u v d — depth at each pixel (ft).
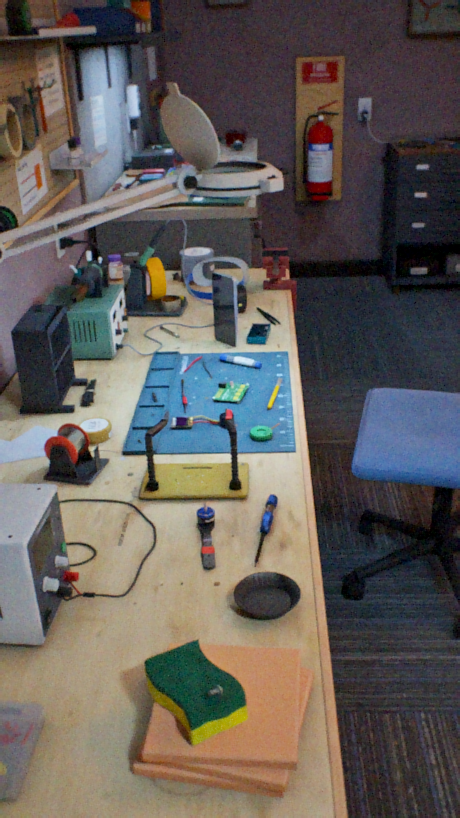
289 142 14.397
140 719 2.727
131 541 3.668
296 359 5.549
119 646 3.051
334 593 6.995
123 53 10.113
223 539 3.656
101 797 2.457
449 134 14.243
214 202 7.899
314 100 14.019
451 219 13.600
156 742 2.489
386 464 6.063
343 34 13.557
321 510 8.178
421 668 6.158
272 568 3.450
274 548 3.579
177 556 3.552
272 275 6.741
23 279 5.872
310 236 15.174
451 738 5.555
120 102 9.838
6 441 4.592
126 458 4.371
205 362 5.535
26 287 5.942
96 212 7.886
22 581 2.898
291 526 3.729
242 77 13.922
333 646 6.408
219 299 5.725
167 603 3.267
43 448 4.510
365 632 6.539
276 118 14.215
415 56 13.677
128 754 2.598
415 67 13.757
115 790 2.478
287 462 4.267
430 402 6.938
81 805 2.435
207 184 4.218
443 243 13.860
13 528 2.906
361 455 6.201
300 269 15.438
